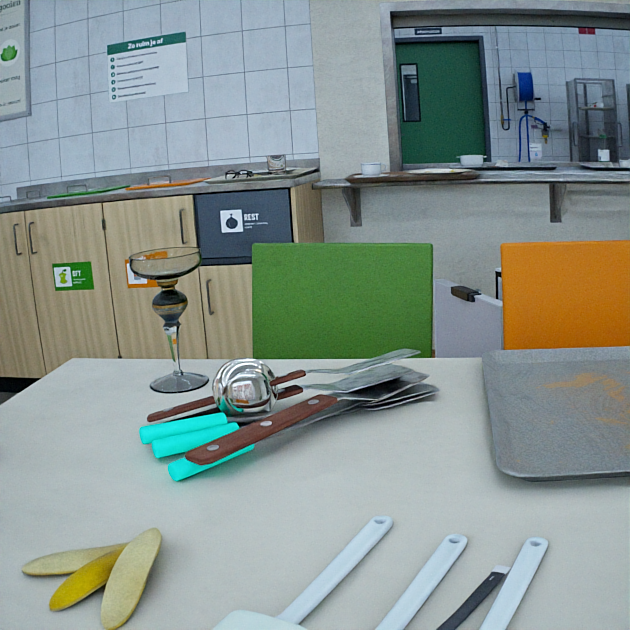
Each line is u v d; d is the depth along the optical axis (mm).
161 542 553
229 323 2843
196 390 917
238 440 684
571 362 909
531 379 860
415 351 807
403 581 486
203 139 3235
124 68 3205
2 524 574
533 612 431
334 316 1496
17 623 432
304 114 3131
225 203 2731
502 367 912
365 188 3170
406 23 3110
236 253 2773
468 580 479
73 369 1031
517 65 7259
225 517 593
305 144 3164
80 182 3373
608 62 7056
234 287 2802
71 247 2883
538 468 628
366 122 3096
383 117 3078
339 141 3137
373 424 777
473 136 7648
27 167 3420
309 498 621
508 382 856
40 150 3385
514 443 686
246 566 517
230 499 625
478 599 445
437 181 2794
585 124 7286
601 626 403
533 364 914
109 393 919
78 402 889
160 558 529
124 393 917
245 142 3207
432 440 725
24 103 3328
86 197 2817
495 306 2009
